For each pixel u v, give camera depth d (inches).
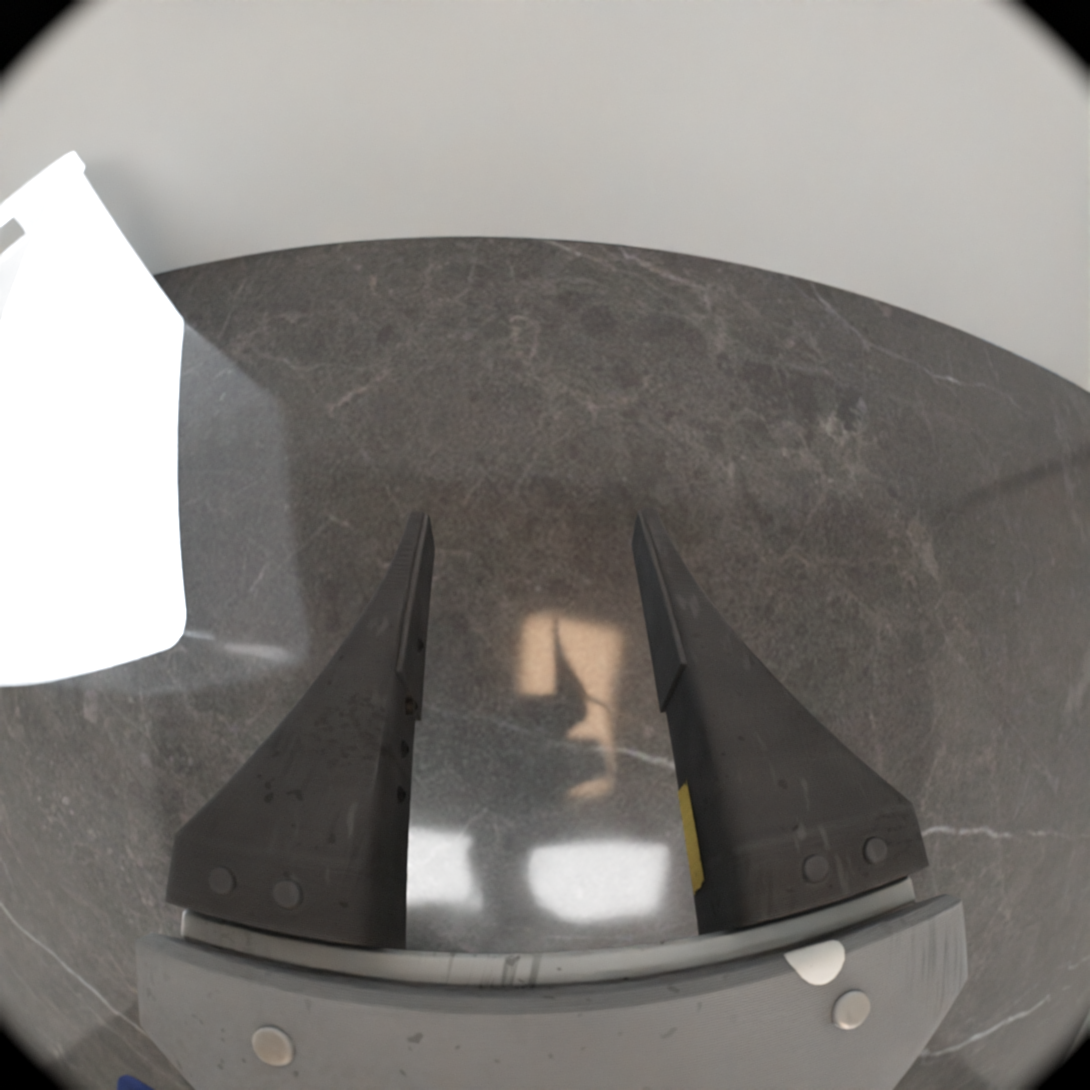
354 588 13.45
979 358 16.13
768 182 12.10
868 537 14.26
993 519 14.65
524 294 15.41
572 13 7.40
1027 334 14.87
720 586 13.80
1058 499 15.07
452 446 14.31
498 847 12.26
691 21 7.23
